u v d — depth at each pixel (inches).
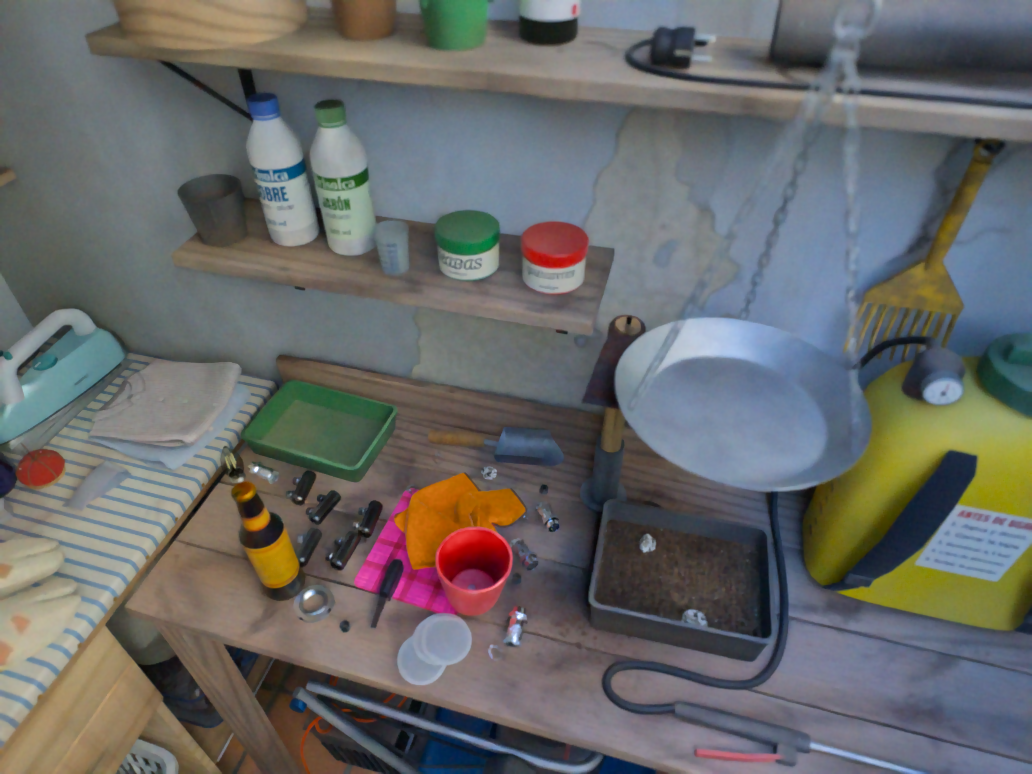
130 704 44.40
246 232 39.39
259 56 28.77
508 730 57.38
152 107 40.69
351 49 28.61
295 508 44.75
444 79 27.23
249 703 51.76
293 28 30.58
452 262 35.21
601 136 34.41
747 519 43.88
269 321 50.25
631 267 38.81
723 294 38.42
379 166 39.07
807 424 30.17
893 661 36.82
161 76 39.13
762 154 32.84
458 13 27.19
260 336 51.63
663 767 33.39
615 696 35.04
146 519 43.17
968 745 33.68
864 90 24.07
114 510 43.71
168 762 52.78
